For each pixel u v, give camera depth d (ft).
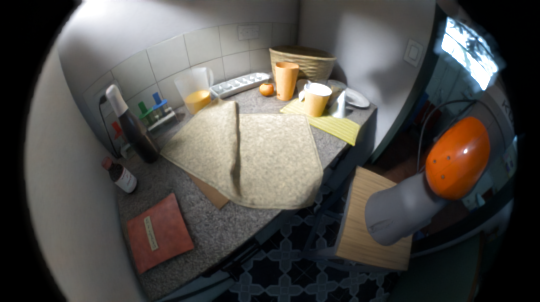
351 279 2.542
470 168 0.240
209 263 0.682
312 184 1.032
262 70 2.309
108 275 0.272
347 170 3.318
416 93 1.221
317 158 1.162
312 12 1.588
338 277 2.635
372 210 1.368
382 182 1.742
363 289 2.282
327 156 1.192
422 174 0.913
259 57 2.068
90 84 0.509
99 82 0.608
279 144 1.233
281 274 2.794
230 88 1.868
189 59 1.365
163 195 0.932
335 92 1.529
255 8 1.323
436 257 1.335
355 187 1.709
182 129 1.359
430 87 4.066
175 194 0.947
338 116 1.522
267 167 1.089
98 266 0.237
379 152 2.342
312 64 1.509
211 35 1.312
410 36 0.760
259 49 1.948
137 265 0.536
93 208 0.477
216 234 0.800
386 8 0.708
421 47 0.723
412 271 1.872
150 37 0.802
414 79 1.136
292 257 3.060
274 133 1.330
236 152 1.168
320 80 1.774
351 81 2.054
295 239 3.346
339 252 1.234
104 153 0.928
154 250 0.623
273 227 2.256
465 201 2.699
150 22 0.658
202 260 0.688
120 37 0.502
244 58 1.909
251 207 0.898
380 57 1.381
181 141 1.252
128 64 0.809
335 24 1.515
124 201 0.846
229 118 1.340
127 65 0.806
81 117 0.513
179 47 1.155
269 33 1.810
